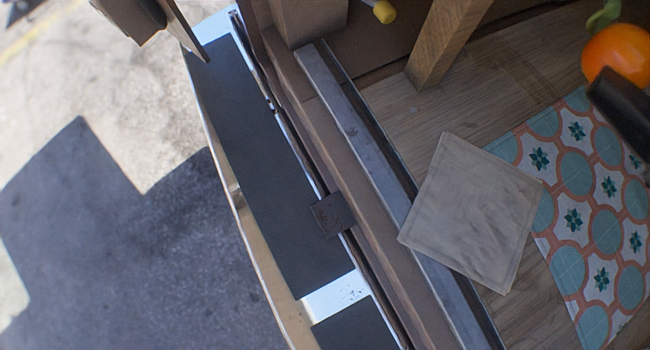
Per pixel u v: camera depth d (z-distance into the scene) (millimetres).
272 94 462
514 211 317
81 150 915
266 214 408
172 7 310
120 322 782
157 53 1000
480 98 355
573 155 334
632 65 133
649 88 156
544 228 314
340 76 377
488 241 311
